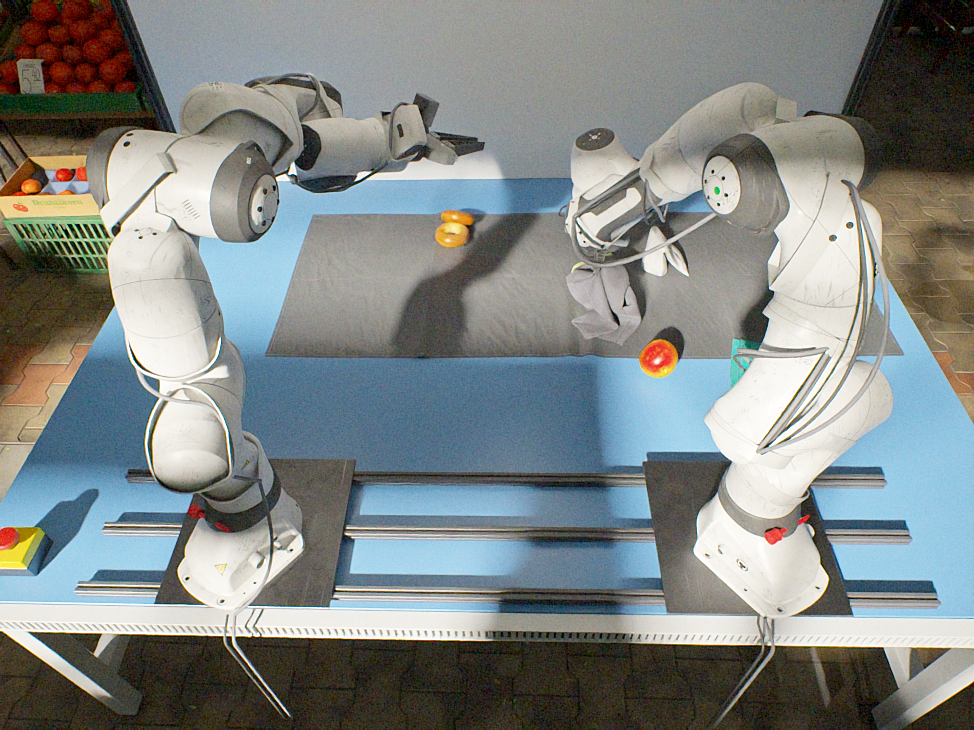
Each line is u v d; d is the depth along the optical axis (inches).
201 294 31.21
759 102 32.96
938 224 115.99
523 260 68.49
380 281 66.91
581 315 61.67
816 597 42.55
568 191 76.75
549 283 65.95
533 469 51.38
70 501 50.64
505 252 69.46
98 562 47.17
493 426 54.29
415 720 65.13
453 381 57.69
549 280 66.26
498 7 65.18
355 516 49.08
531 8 65.16
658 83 70.16
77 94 89.19
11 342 102.73
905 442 52.03
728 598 43.05
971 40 166.28
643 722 64.41
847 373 28.96
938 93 148.03
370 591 44.47
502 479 49.92
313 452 53.07
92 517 49.64
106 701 62.50
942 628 42.46
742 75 69.28
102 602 45.16
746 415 34.24
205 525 43.35
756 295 63.90
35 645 52.34
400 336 61.56
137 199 29.27
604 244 45.47
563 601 43.74
